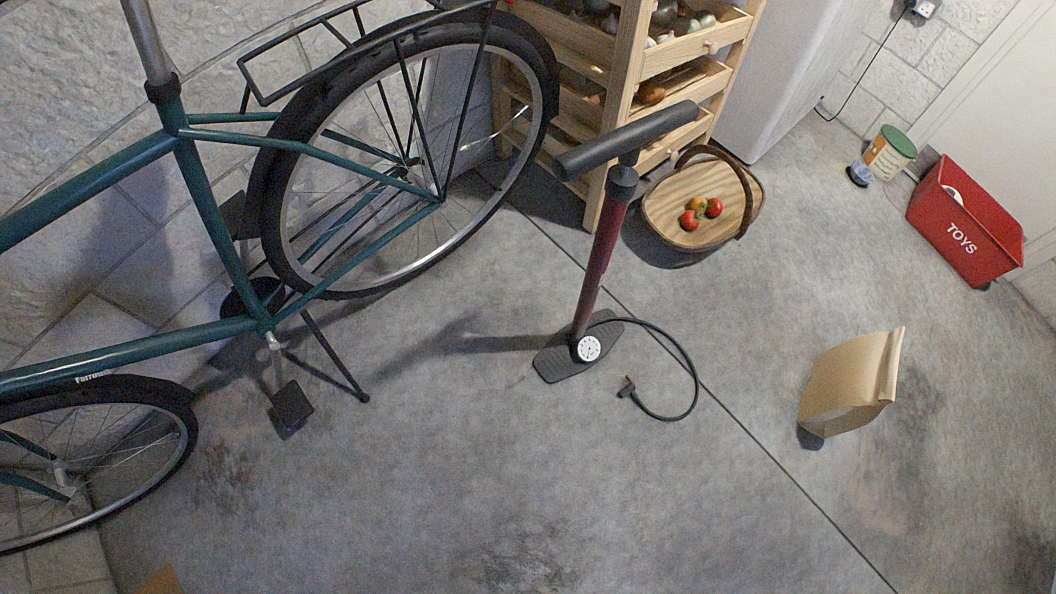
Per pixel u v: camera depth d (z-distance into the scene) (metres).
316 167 0.823
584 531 0.783
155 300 0.680
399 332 0.987
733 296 1.048
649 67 0.685
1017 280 1.079
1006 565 0.625
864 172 1.296
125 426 0.783
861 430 0.863
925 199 1.107
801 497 0.794
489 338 0.985
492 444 0.870
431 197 0.713
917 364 0.947
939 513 0.729
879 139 1.247
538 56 0.653
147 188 0.527
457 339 0.982
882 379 0.646
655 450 0.865
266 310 0.697
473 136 1.136
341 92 0.438
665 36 0.732
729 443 0.867
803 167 1.316
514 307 1.023
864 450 0.836
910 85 1.112
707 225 1.114
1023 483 0.731
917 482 0.779
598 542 0.771
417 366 0.948
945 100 1.014
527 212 1.159
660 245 1.117
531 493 0.822
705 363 0.961
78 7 0.276
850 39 1.049
